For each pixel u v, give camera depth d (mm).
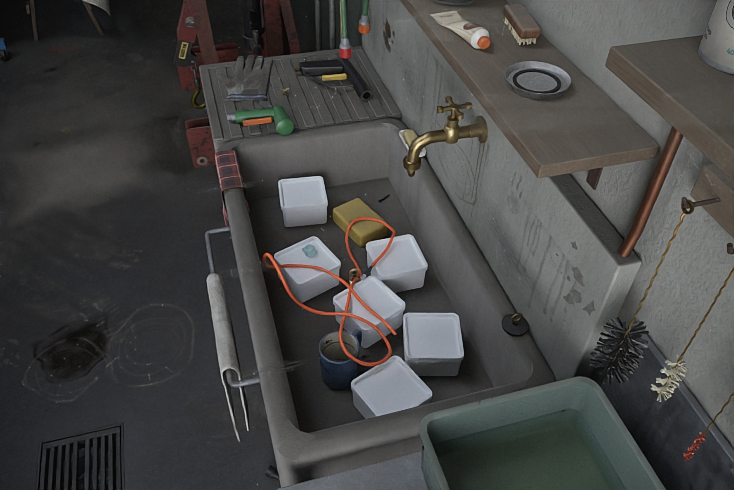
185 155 3002
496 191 1224
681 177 790
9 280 2413
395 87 1726
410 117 1649
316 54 1937
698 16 716
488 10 1097
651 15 788
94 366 2139
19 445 1927
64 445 1937
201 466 1889
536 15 1047
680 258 819
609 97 900
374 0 1767
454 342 1293
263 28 2792
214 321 1304
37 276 2431
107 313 2305
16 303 2332
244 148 1598
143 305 2335
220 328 1281
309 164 1683
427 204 1497
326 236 1611
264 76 1825
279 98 1751
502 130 859
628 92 858
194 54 2774
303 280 1413
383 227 1581
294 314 1426
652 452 929
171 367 2141
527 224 1124
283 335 1383
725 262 745
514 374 1184
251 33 2728
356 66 1886
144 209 2720
